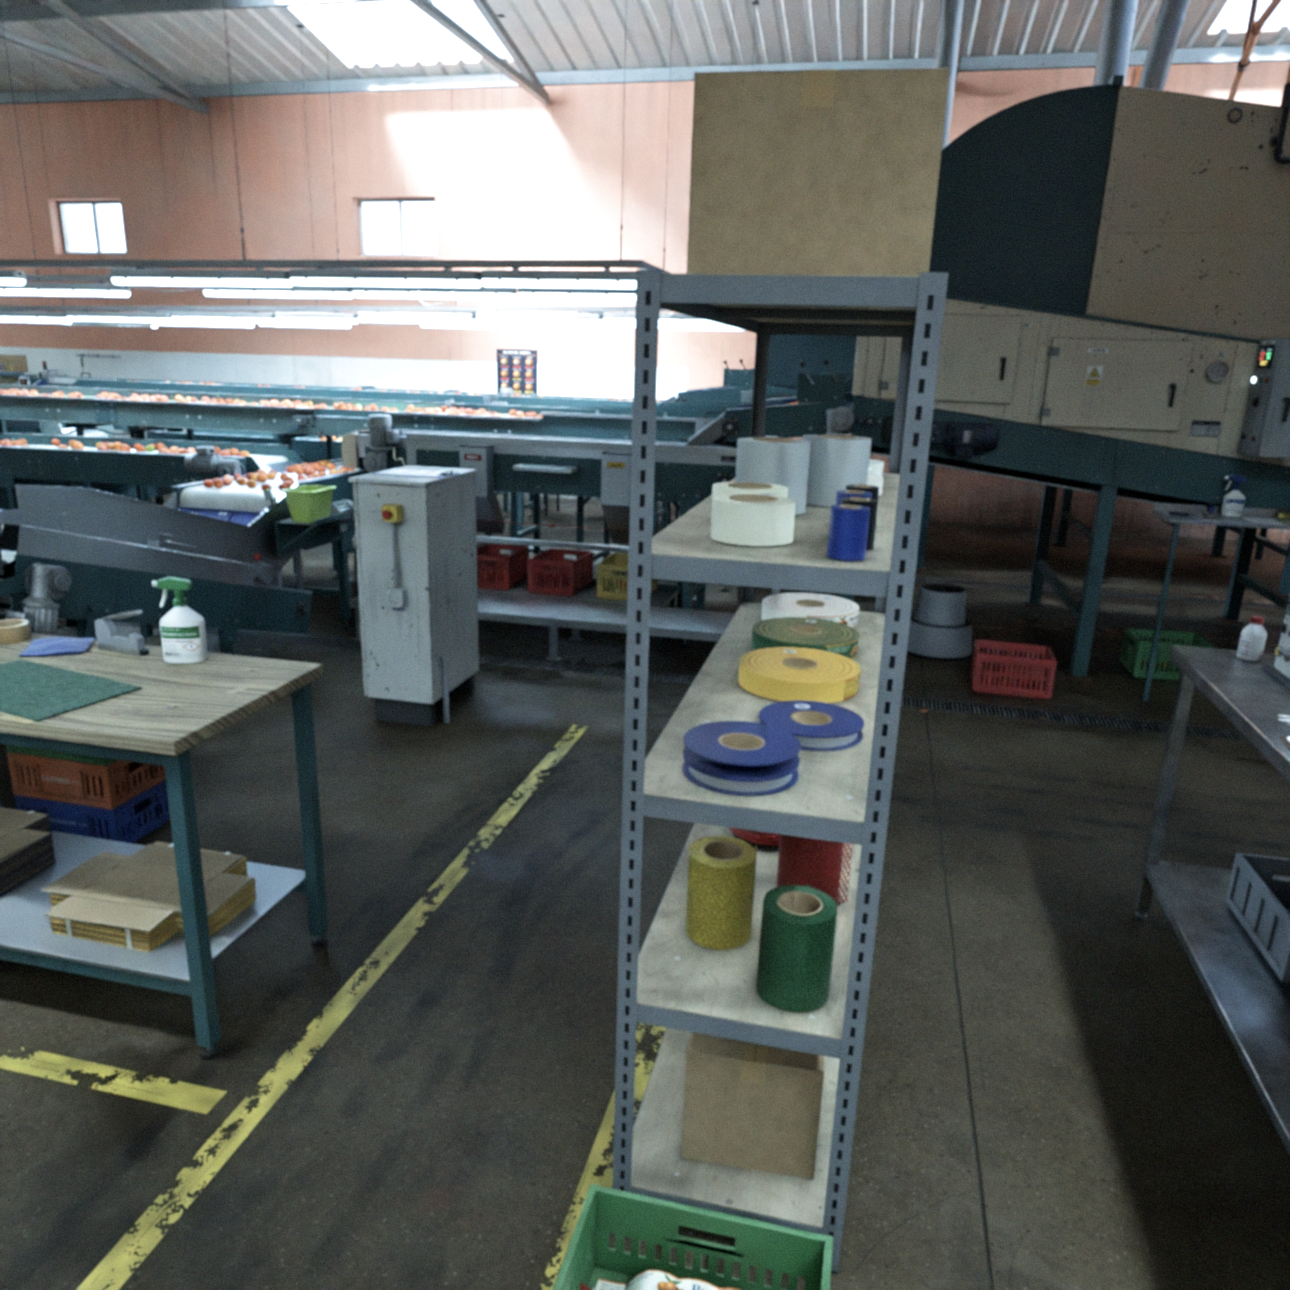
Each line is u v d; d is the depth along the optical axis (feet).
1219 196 16.316
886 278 4.578
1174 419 16.742
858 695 7.388
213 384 33.728
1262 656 9.329
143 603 14.209
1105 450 17.218
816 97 4.873
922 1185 6.875
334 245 39.470
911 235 4.977
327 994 8.726
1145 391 16.731
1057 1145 7.266
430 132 37.392
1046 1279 6.190
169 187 40.452
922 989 9.046
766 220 5.068
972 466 17.653
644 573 5.235
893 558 4.908
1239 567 22.675
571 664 18.402
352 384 40.895
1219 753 14.942
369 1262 6.168
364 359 40.475
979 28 30.266
